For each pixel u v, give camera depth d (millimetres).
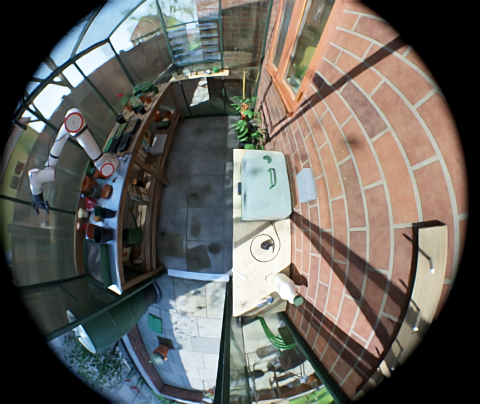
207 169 1602
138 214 1194
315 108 369
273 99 831
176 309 1164
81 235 562
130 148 787
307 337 285
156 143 1350
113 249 599
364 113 160
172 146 1694
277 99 749
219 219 1459
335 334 168
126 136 765
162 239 1384
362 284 169
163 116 1553
